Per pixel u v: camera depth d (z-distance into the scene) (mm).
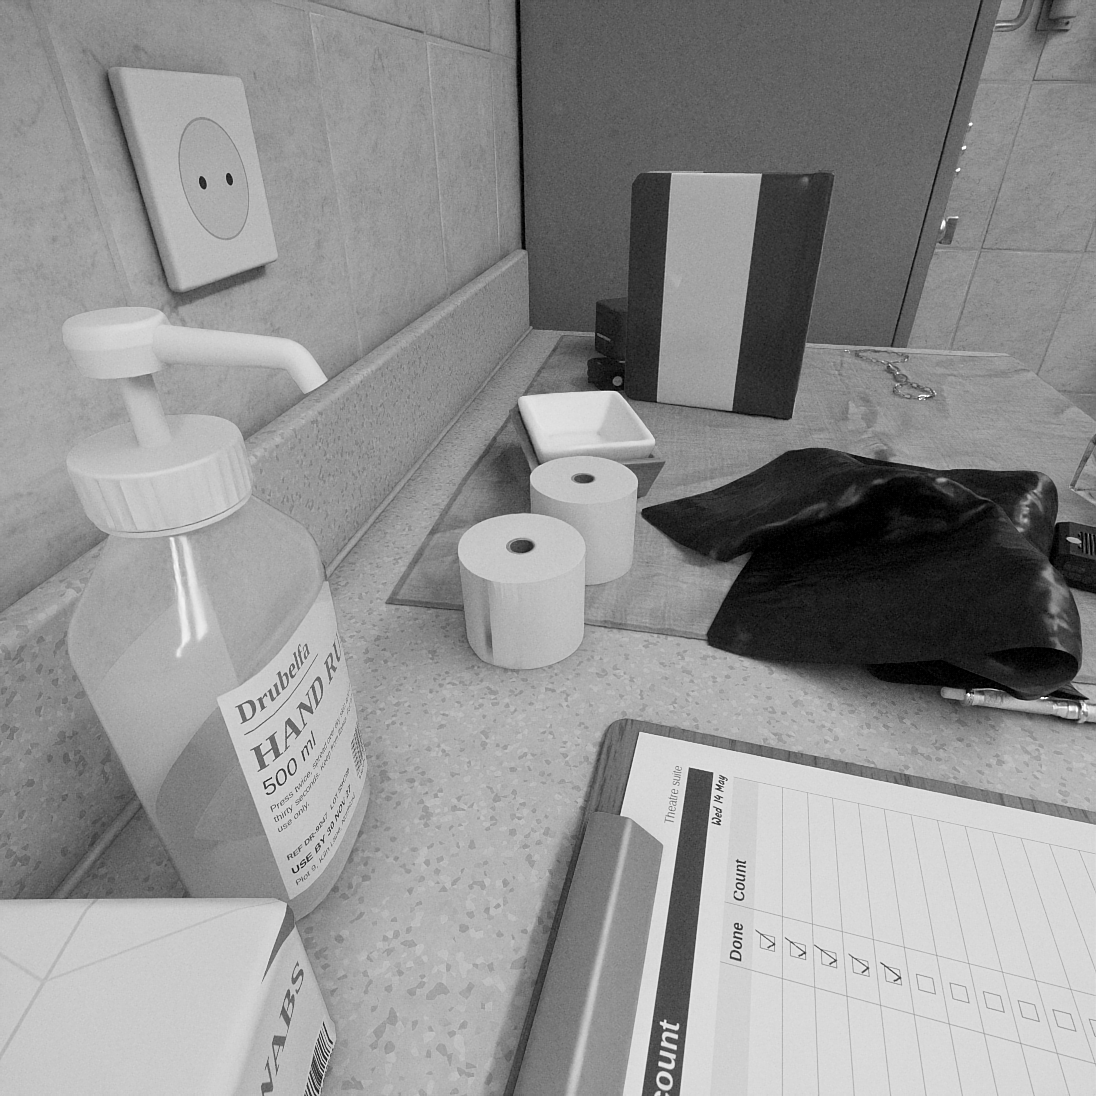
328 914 251
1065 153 1372
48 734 245
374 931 245
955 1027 216
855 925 243
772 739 321
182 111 297
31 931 171
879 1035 214
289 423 385
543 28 807
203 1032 152
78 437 273
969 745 318
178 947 167
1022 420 655
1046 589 304
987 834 273
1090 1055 209
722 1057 209
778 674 359
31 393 252
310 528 411
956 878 258
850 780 296
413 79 549
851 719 332
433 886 260
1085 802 292
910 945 237
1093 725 329
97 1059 148
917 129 793
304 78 402
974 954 234
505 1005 225
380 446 498
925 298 1554
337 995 228
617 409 556
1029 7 744
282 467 375
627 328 663
